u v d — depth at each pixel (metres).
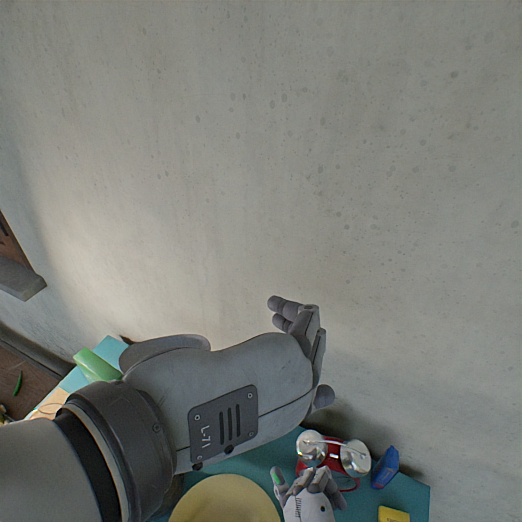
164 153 0.459
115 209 0.586
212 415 0.161
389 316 0.450
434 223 0.349
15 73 0.497
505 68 0.251
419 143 0.311
